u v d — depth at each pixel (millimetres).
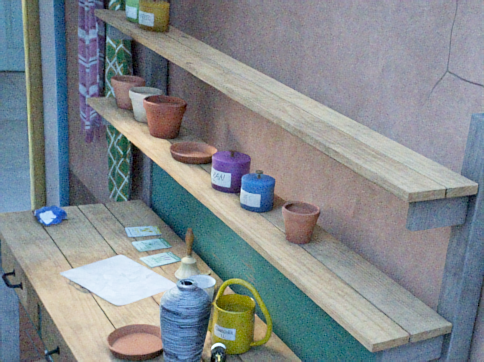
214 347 2069
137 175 3267
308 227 1838
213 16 2509
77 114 3865
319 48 2017
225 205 2021
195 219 2675
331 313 1587
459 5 1575
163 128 2448
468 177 1507
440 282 1717
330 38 1970
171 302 1896
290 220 1827
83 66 3428
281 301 2225
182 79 2769
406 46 1725
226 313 2072
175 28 2578
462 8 1569
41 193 4316
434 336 1569
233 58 2264
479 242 1542
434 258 1725
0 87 7155
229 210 1993
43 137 4214
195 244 2699
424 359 1607
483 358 1630
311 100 1923
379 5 1789
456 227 1551
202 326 1932
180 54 2212
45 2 3873
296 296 2149
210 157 2295
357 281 1710
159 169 2900
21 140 5922
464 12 1566
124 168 3174
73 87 3864
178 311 1888
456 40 1592
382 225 1873
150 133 2480
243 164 2091
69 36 3808
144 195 3026
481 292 1612
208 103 2615
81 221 2786
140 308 2281
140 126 2557
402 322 1565
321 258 1796
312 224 1842
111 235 2710
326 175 2057
